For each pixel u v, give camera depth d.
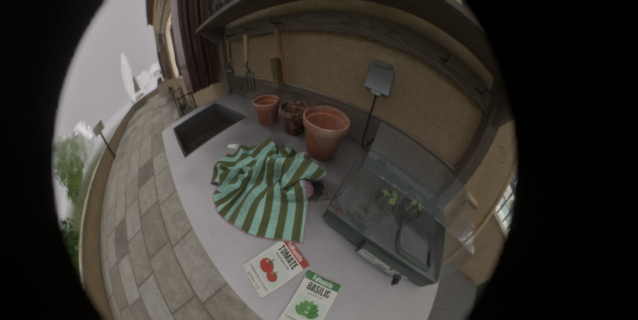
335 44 0.344
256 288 0.196
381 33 0.207
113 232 0.691
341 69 0.387
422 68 0.190
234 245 0.258
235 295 0.708
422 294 0.108
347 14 0.231
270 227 0.288
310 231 0.280
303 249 0.254
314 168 0.327
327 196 0.338
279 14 0.376
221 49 0.645
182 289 0.638
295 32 0.399
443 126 0.210
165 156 1.773
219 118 0.759
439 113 0.207
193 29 0.490
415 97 0.254
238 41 0.599
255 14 0.428
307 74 0.488
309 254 0.246
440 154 0.249
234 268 0.224
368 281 0.187
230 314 0.589
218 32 0.566
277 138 0.501
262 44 0.525
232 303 0.658
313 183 0.366
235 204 0.324
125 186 1.292
